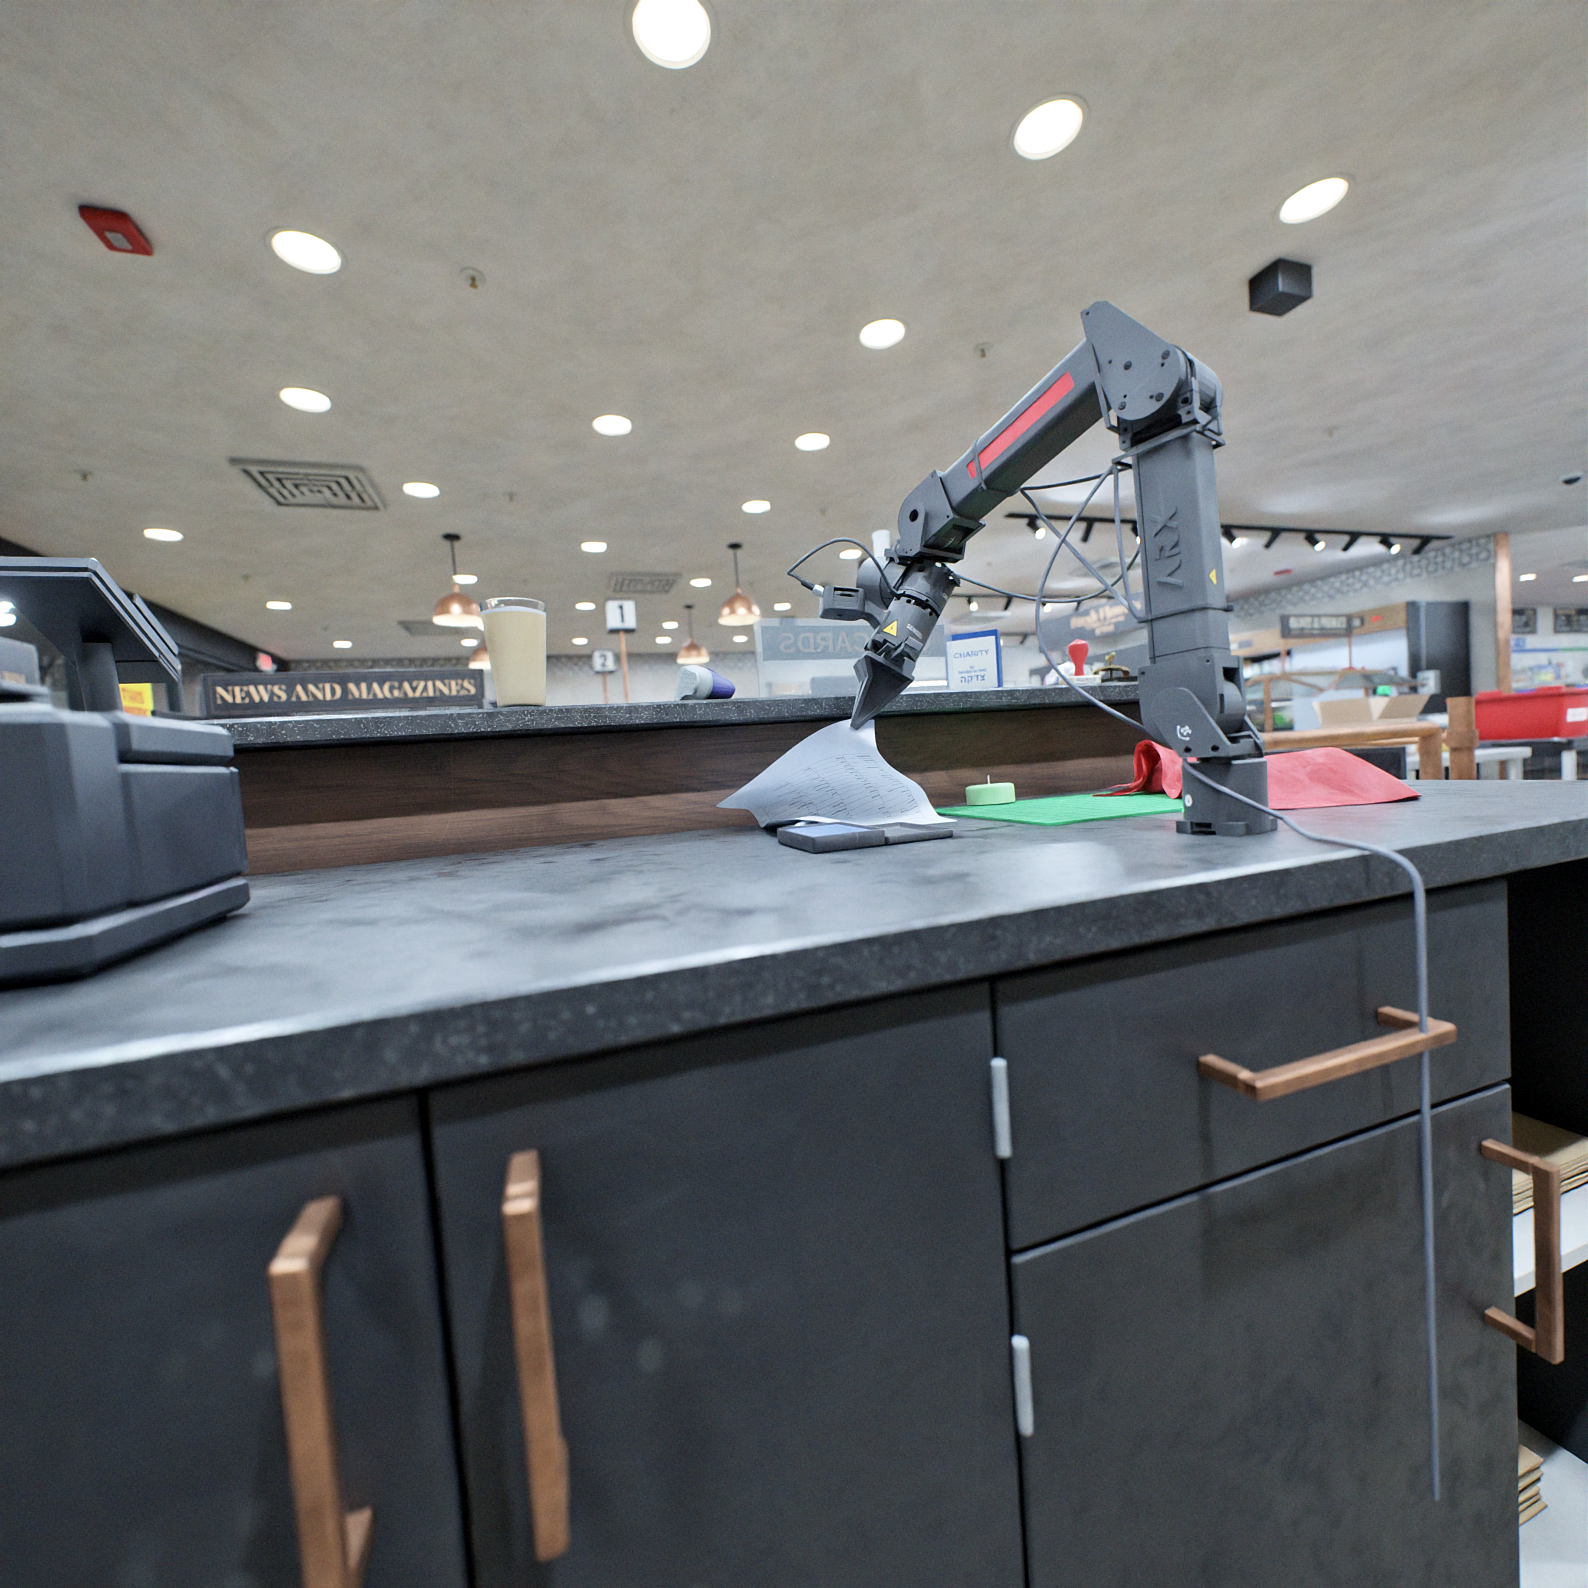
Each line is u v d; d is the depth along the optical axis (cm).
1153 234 248.7
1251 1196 43.7
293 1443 23.8
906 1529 36.2
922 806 88.5
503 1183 29.4
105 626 78.2
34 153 187.7
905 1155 35.7
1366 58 188.2
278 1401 27.0
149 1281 25.6
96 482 378.4
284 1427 27.1
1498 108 206.9
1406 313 308.9
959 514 73.3
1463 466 507.0
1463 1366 51.2
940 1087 36.2
